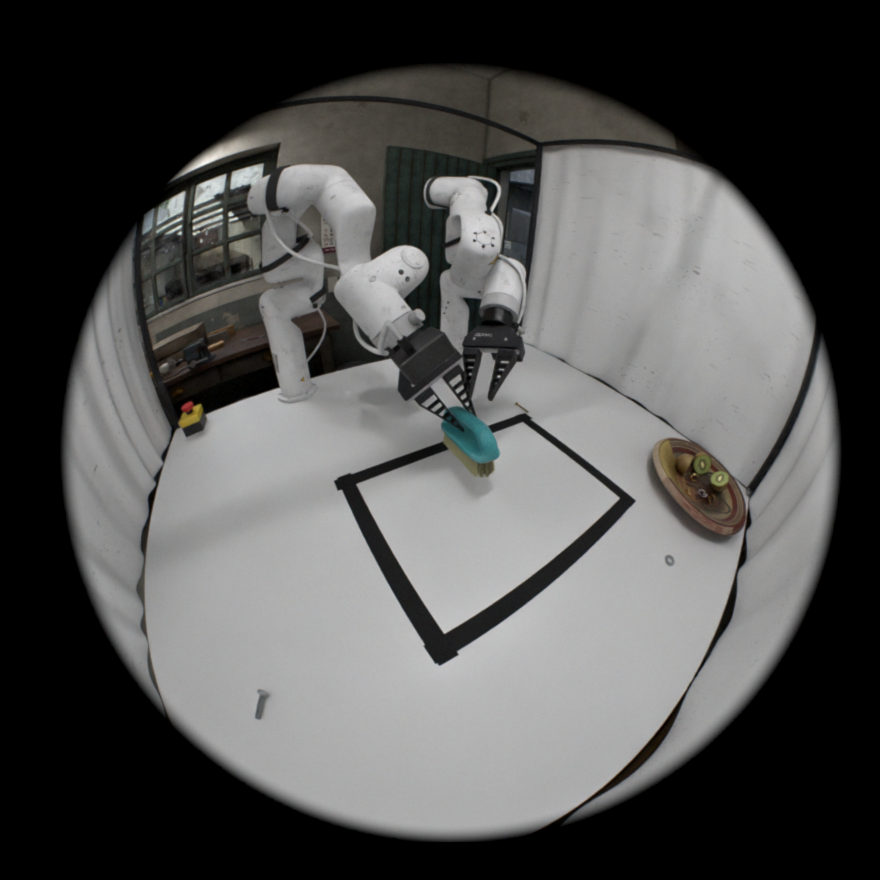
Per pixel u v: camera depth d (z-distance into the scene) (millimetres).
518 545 402
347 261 388
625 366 821
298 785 94
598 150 438
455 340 889
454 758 169
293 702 195
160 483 407
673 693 187
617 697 211
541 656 271
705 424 621
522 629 301
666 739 125
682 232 428
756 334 370
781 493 284
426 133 1095
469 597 336
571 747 167
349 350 2048
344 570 350
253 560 335
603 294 772
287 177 224
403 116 896
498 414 680
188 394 1006
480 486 493
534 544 404
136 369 348
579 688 231
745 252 269
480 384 801
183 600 246
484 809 102
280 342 579
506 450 575
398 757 165
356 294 319
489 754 173
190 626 220
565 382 873
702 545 383
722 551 364
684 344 604
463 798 120
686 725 118
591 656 264
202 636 218
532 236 867
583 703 214
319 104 507
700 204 301
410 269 348
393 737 186
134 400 351
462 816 93
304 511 420
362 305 327
